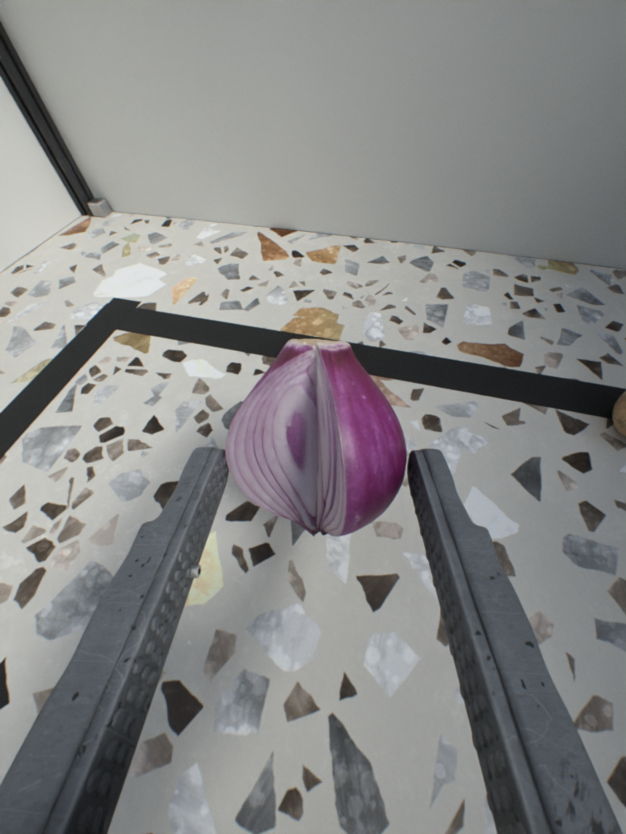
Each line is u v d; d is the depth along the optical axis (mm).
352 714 149
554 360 272
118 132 367
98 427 245
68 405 258
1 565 190
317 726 147
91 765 54
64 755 54
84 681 63
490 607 73
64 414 253
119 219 441
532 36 236
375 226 379
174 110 336
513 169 303
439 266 355
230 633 168
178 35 287
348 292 332
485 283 336
